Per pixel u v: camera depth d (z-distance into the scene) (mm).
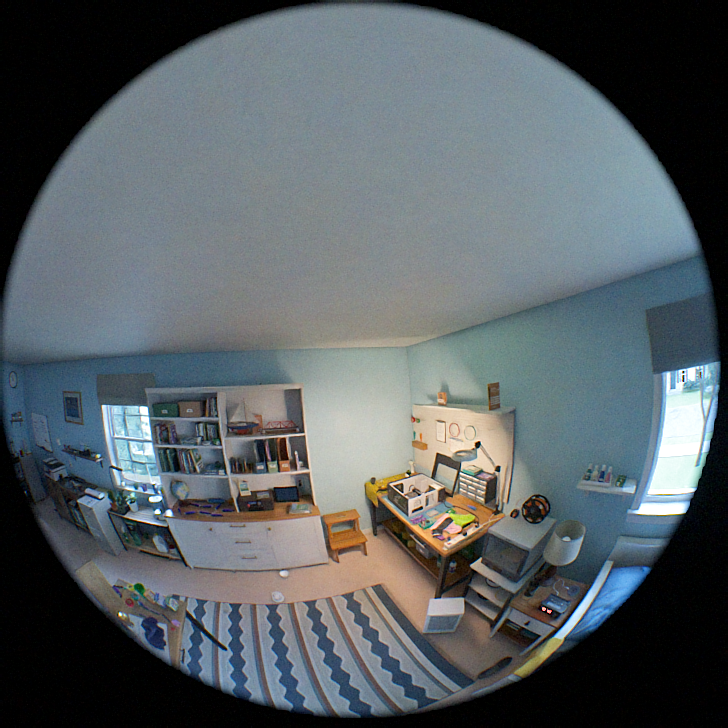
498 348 1514
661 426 299
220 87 79
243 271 637
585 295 803
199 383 1933
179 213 306
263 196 344
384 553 1882
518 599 488
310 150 253
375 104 167
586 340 833
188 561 1162
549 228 405
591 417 781
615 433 599
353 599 1185
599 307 722
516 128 152
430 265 714
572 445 881
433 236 538
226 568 1312
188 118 107
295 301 978
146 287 545
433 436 2266
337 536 2000
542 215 362
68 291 282
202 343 1585
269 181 308
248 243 496
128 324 811
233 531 1460
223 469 1705
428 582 1308
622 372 596
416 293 986
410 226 496
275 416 2154
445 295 1018
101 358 1430
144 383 1640
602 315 710
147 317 805
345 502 2300
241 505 1654
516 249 555
